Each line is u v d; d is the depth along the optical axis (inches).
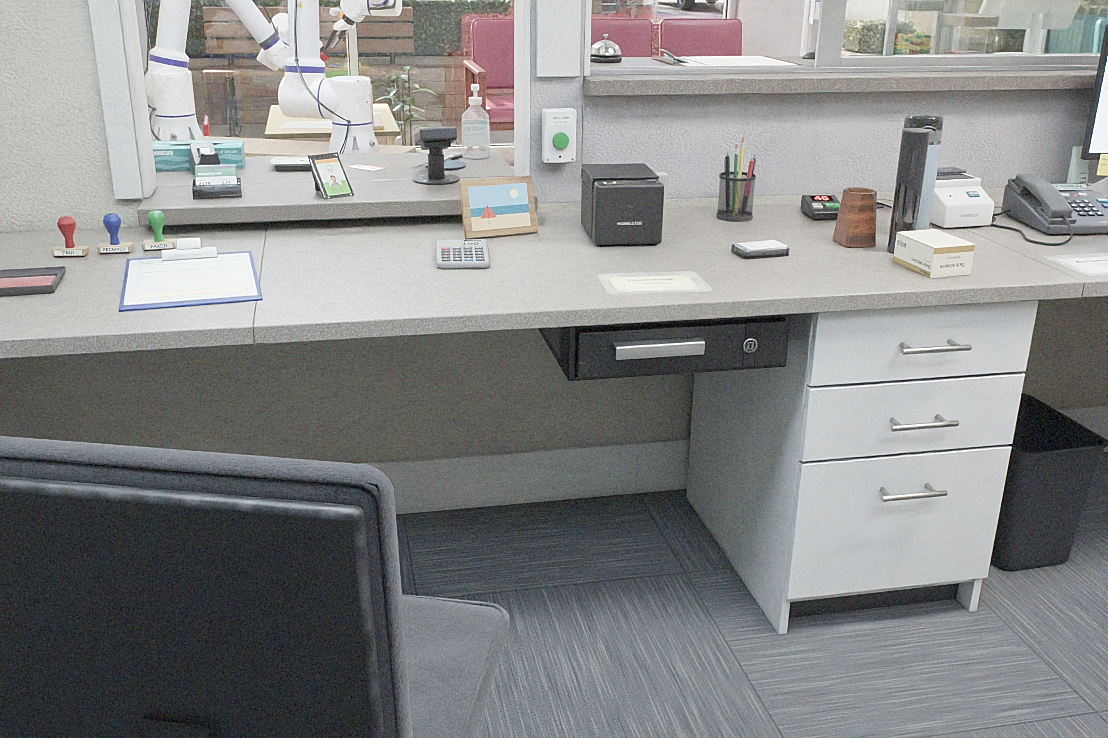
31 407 94.76
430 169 97.88
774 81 95.89
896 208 84.99
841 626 88.91
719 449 98.75
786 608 86.96
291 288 75.55
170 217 87.57
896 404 81.21
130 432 97.40
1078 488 94.75
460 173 101.81
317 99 164.65
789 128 99.84
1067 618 90.41
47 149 87.50
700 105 97.32
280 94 168.01
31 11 83.71
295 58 165.81
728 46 260.66
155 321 68.69
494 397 103.51
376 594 37.96
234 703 39.80
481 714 52.20
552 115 93.15
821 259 84.39
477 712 51.67
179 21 176.17
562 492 108.18
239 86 319.85
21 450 37.61
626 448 107.86
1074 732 77.26
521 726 77.06
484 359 101.89
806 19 249.46
